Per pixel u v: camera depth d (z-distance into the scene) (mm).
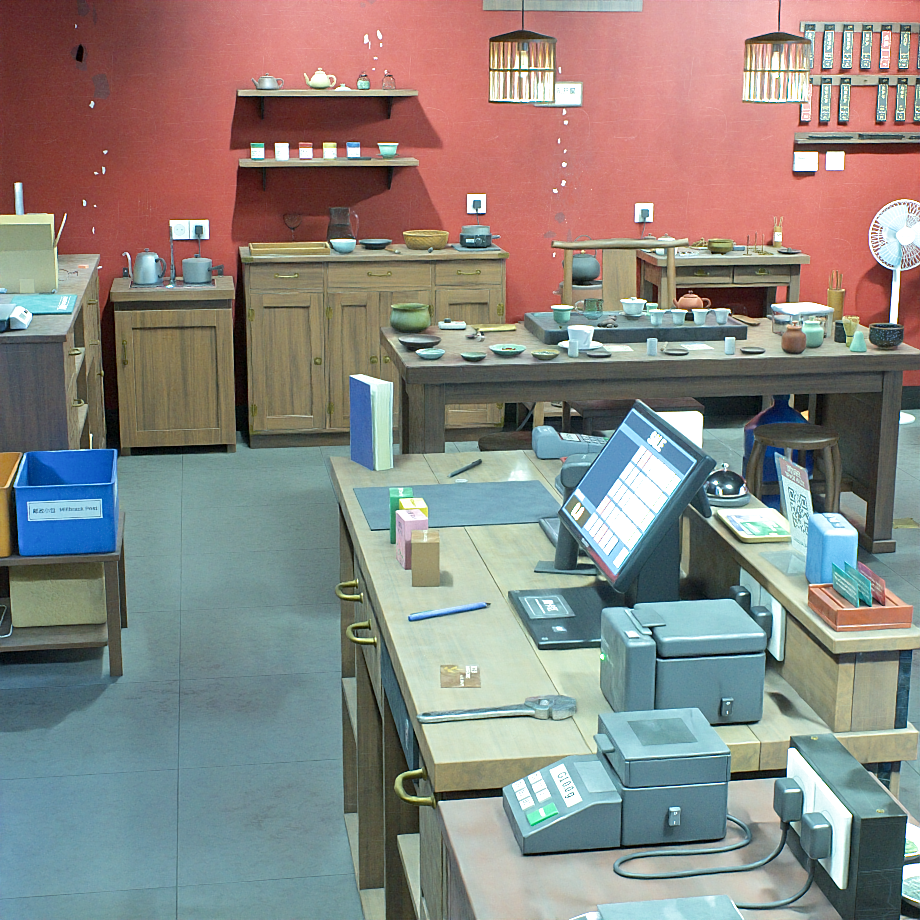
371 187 7528
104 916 3421
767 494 6052
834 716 2098
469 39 7440
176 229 7425
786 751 2085
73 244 7377
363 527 2987
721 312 5964
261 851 3701
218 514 6341
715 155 7748
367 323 7284
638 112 7642
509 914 1740
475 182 7599
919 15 7744
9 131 7218
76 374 5462
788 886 1800
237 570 5670
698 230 7822
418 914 2533
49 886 3541
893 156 7888
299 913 3437
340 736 4317
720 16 7596
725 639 2090
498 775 2029
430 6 7378
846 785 1745
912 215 7701
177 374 7162
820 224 7911
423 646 2399
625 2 7505
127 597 5389
